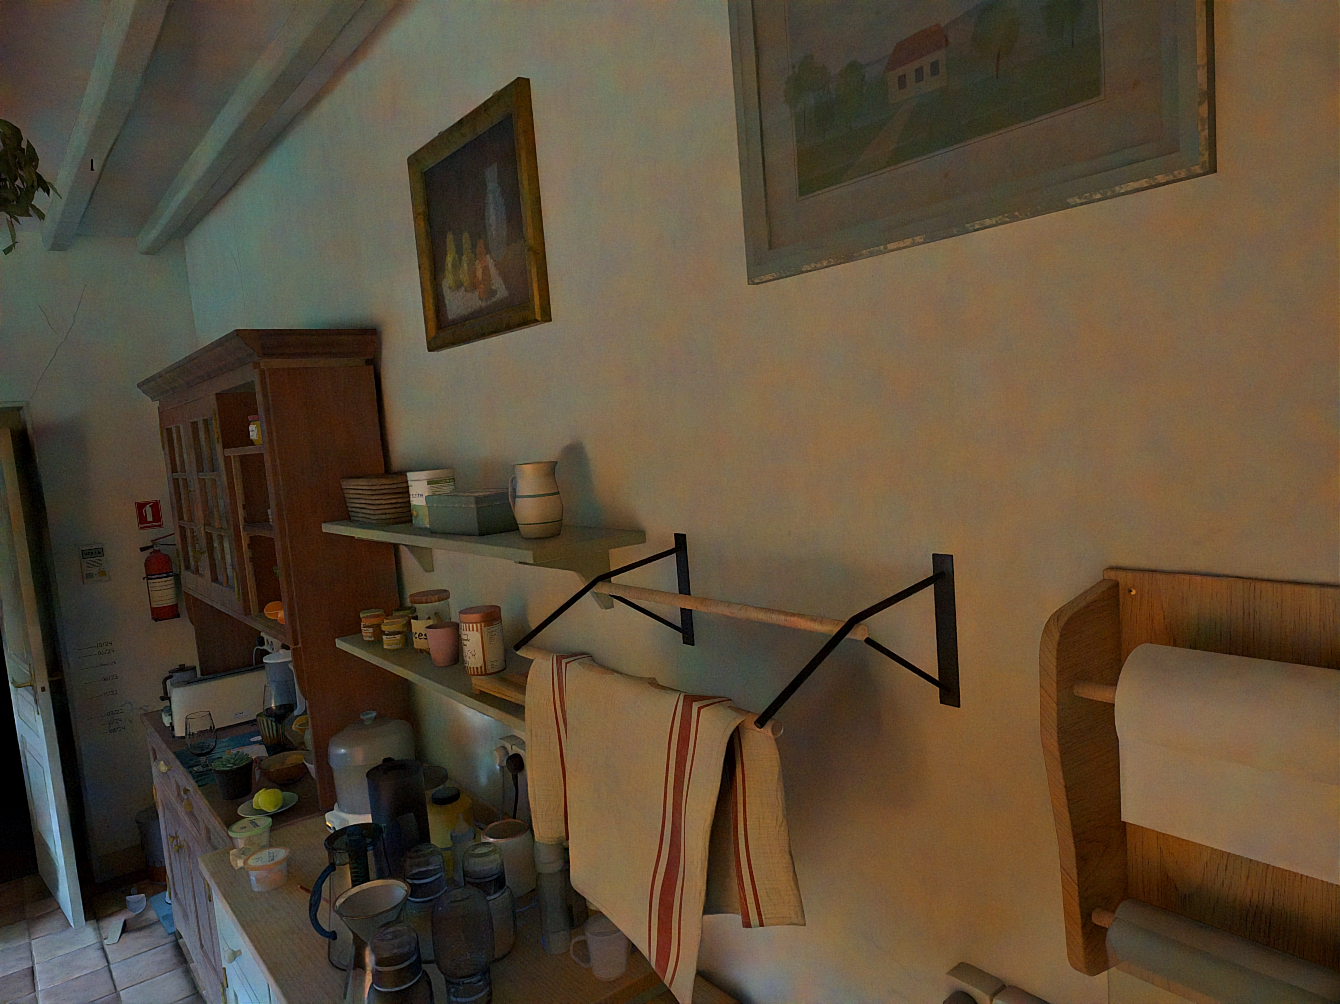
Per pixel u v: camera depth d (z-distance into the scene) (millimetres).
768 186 1230
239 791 2486
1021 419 988
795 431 1257
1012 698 1040
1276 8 759
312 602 2332
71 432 3906
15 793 5210
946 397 1059
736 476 1365
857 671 1222
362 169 2367
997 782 1070
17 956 3452
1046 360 957
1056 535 972
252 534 2690
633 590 1309
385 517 2051
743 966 1504
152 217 3668
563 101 1602
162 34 2013
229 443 2658
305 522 2315
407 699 2498
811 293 1203
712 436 1397
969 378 1032
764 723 903
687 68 1338
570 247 1642
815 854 1333
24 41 2117
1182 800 752
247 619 2663
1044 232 941
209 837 2619
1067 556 966
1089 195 879
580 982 1541
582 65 1544
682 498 1476
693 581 1480
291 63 2193
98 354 3959
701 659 1490
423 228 2073
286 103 2623
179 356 4155
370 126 2290
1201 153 798
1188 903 897
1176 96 808
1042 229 942
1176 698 747
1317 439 774
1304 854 686
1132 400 892
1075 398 937
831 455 1211
